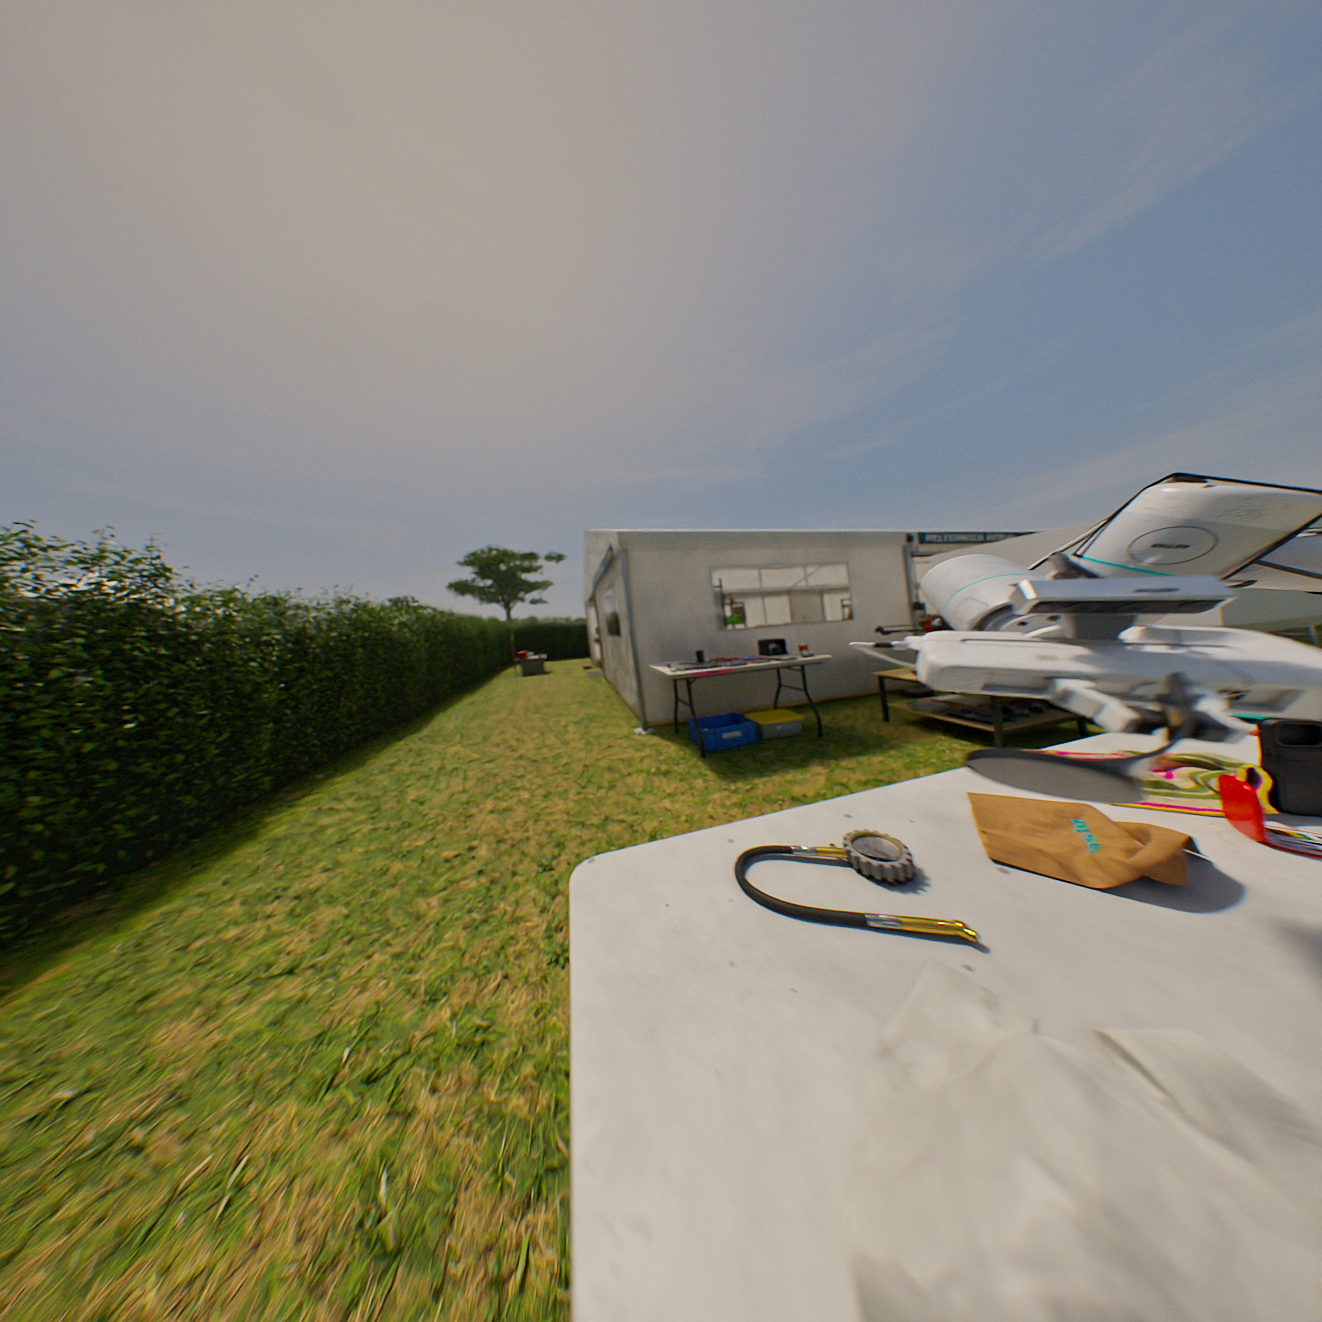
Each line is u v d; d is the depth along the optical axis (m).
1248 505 0.266
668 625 2.883
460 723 3.450
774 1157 0.194
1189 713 0.168
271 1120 0.627
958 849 0.427
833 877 0.396
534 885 1.165
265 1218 0.519
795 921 0.343
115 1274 0.481
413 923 1.044
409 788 2.012
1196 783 0.516
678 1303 0.155
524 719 3.447
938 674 0.261
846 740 2.266
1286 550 0.462
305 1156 0.579
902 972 0.288
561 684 5.557
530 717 3.511
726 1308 0.153
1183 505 0.289
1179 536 0.292
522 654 7.126
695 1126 0.208
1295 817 0.440
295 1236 0.501
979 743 2.037
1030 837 0.433
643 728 2.768
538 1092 0.631
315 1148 0.588
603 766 2.128
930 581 0.439
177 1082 0.687
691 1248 0.168
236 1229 0.511
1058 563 0.258
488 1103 0.629
